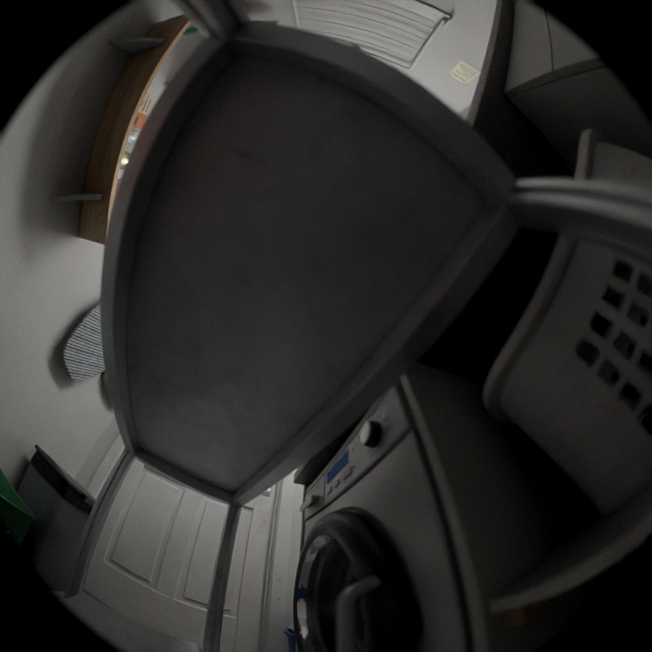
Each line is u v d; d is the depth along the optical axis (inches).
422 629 2.49
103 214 13.68
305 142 6.65
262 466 17.00
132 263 8.36
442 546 5.27
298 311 10.09
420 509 7.64
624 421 2.15
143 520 18.74
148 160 5.25
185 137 5.91
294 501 34.47
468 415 12.11
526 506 5.87
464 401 13.54
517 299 13.95
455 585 3.42
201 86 4.27
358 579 6.12
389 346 9.88
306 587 10.75
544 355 6.68
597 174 2.93
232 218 8.02
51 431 11.24
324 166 7.17
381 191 7.64
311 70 4.65
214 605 7.60
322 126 6.31
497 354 16.47
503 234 6.82
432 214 7.99
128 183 5.39
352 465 15.84
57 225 9.64
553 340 6.35
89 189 11.59
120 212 5.94
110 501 10.20
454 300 8.26
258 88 5.15
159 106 3.87
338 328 10.51
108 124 8.03
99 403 24.85
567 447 4.54
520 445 10.61
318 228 8.38
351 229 8.41
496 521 5.25
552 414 5.66
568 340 5.59
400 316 10.24
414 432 11.11
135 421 15.28
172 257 8.61
